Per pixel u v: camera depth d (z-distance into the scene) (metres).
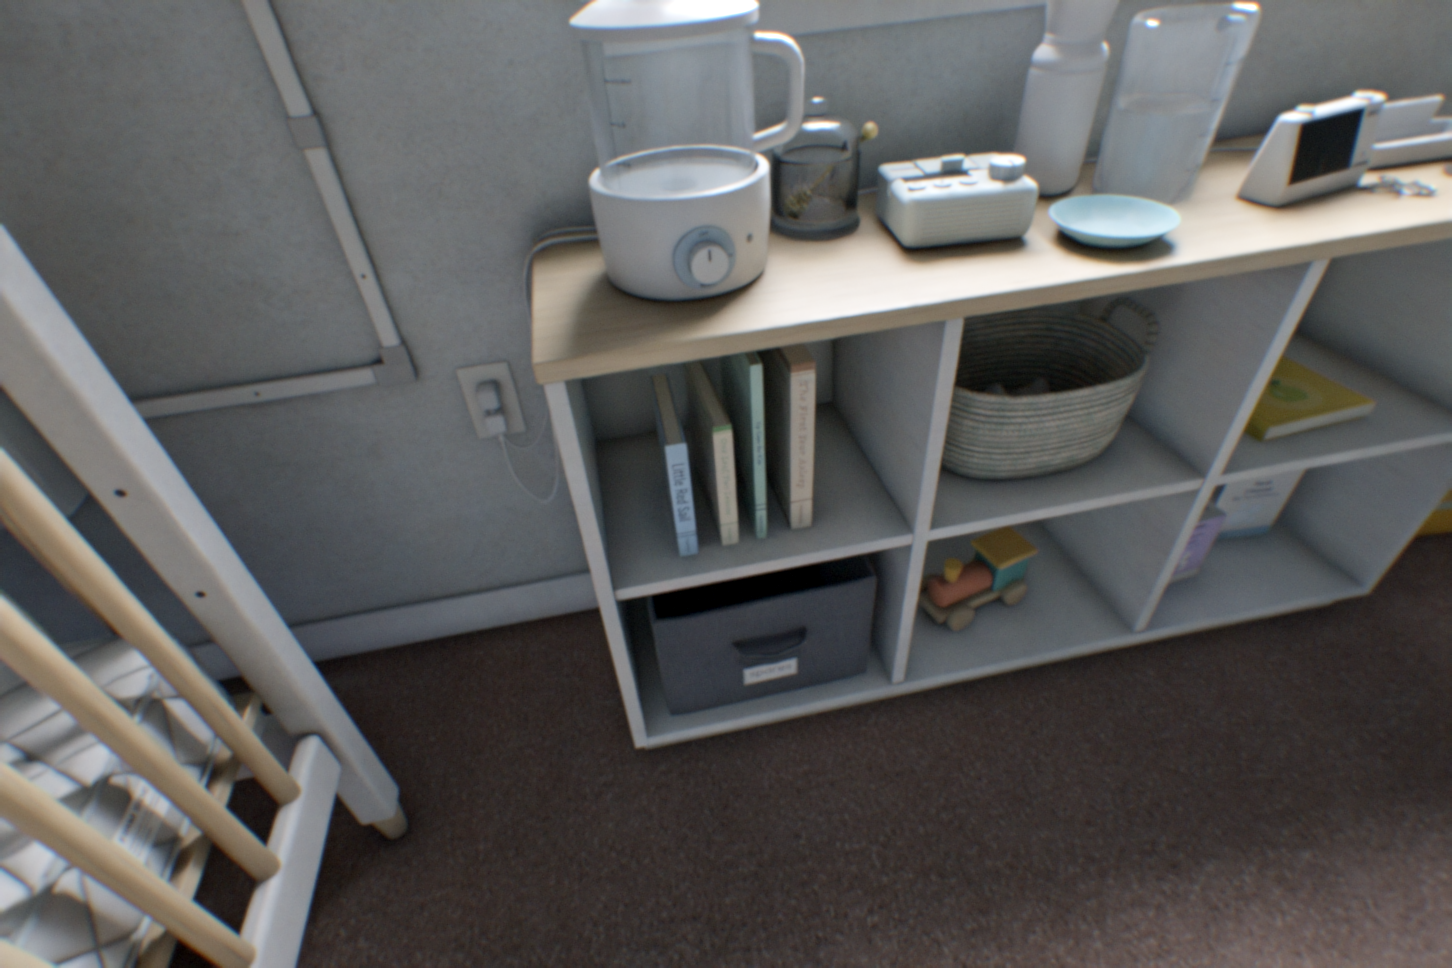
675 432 0.762
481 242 0.863
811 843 0.935
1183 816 0.931
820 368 1.040
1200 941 0.824
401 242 0.846
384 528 1.095
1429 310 0.961
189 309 0.847
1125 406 0.873
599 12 0.562
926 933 0.847
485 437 1.026
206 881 0.954
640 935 0.866
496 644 1.228
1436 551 1.245
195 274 0.825
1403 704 1.032
